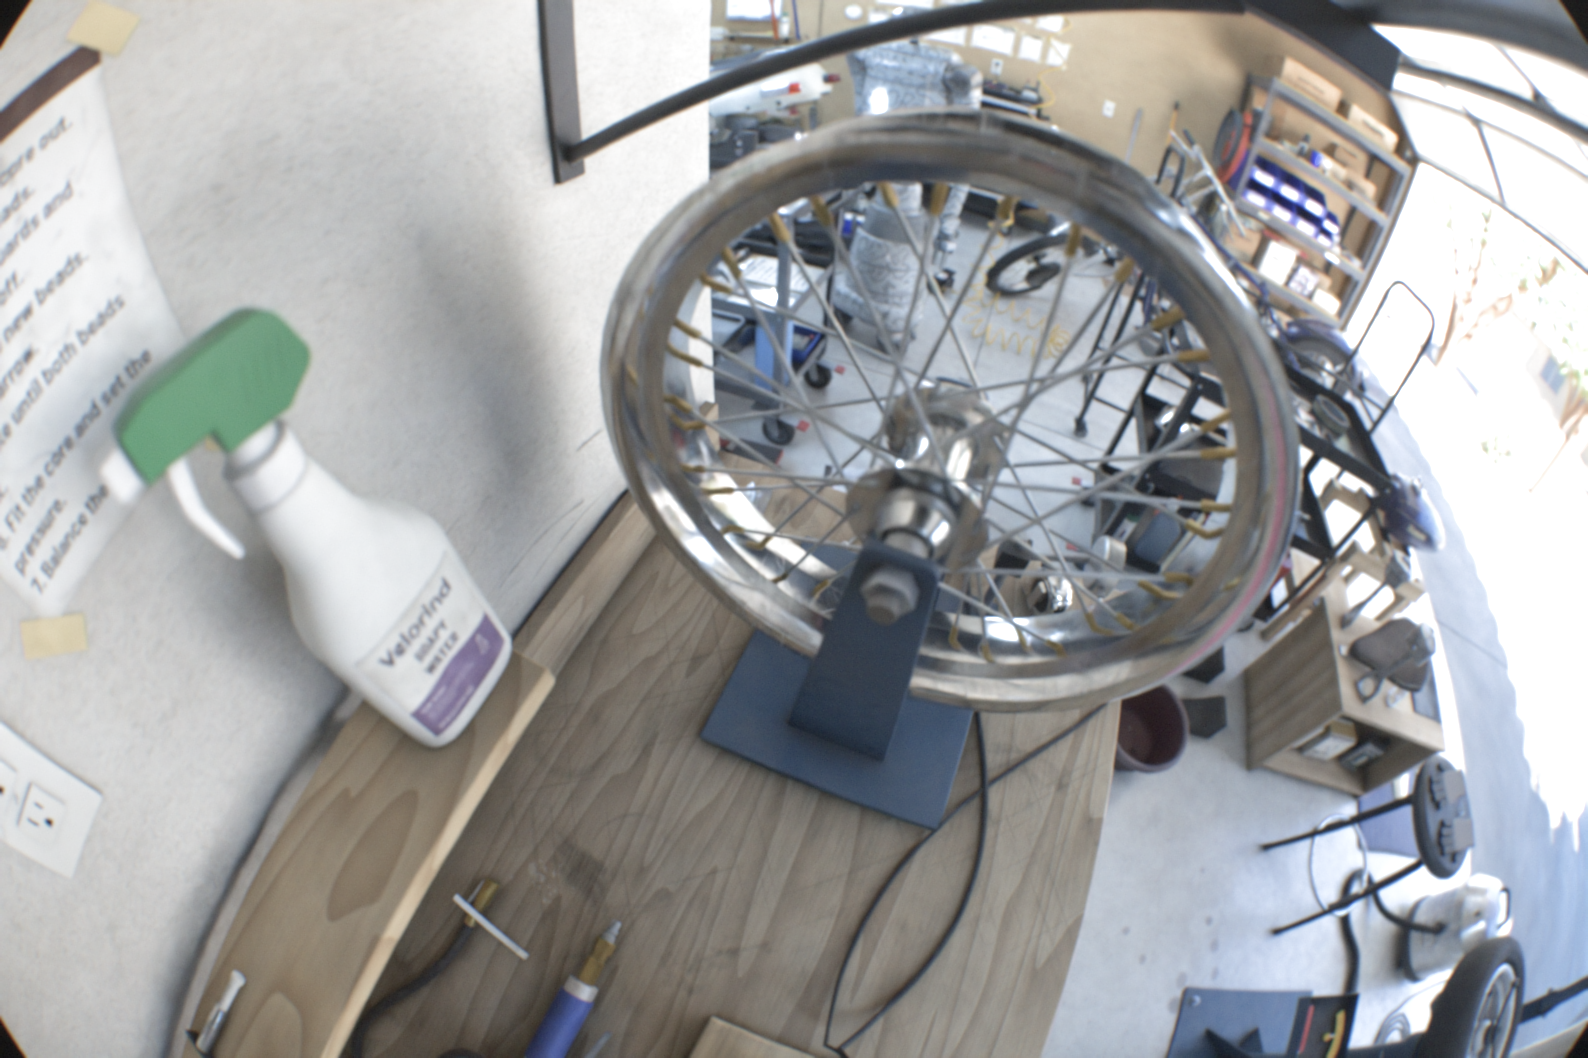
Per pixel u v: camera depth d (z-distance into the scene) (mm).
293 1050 139
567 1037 315
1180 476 1456
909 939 414
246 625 221
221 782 203
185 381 108
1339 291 2932
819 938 414
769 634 500
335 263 214
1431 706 950
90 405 101
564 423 476
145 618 151
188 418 113
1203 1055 787
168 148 91
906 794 488
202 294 146
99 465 83
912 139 182
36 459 75
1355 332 2818
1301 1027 471
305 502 171
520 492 449
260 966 167
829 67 3578
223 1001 133
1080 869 451
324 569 187
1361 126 1729
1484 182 966
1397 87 1277
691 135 466
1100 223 197
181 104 85
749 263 1926
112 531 126
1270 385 183
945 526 317
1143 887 1142
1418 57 729
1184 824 1246
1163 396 2580
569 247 391
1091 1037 893
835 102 3797
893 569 299
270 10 95
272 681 244
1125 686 362
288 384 151
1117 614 368
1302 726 1147
